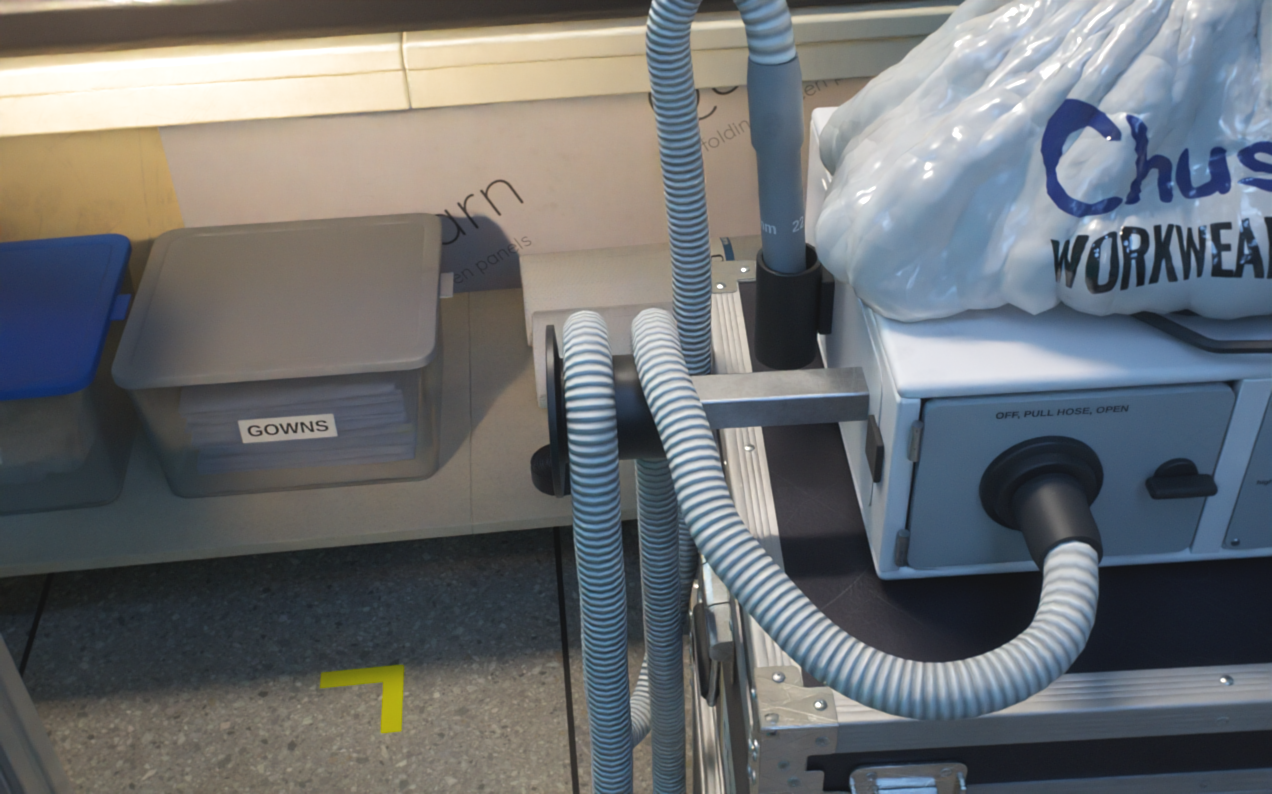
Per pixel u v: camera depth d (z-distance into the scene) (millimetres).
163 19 1247
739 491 823
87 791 1610
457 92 1320
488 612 1808
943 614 749
